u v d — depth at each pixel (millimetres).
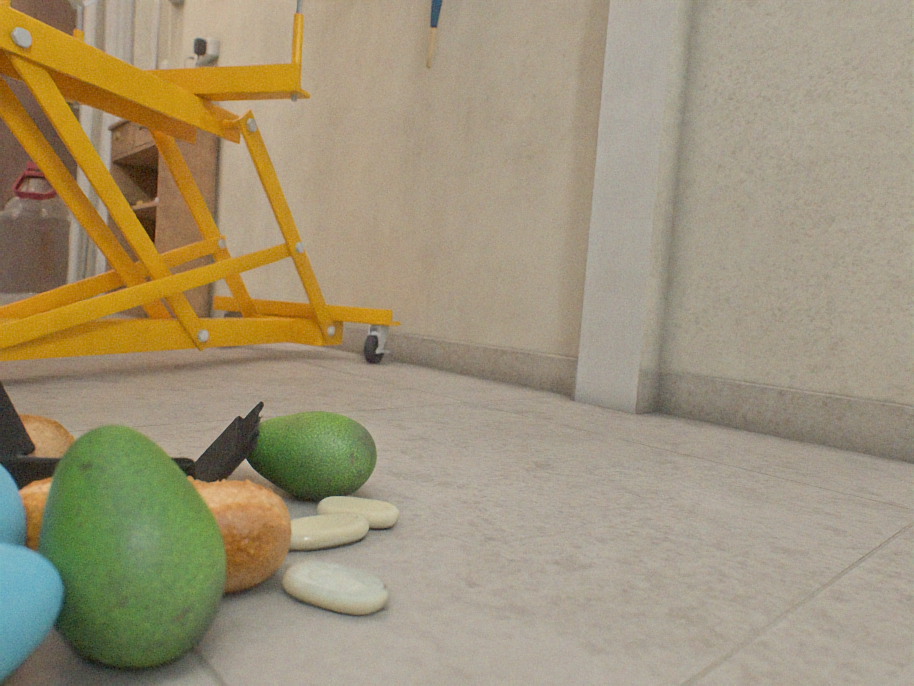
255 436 456
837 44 876
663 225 1035
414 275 1549
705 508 541
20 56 802
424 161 1527
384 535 425
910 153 813
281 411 826
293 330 1488
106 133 3636
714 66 1004
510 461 653
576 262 1195
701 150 1018
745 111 967
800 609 361
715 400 988
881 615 361
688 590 375
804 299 903
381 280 1648
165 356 1323
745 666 296
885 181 833
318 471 461
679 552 435
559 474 616
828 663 305
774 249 934
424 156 1527
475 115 1400
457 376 1361
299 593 323
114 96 1050
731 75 984
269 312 1568
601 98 1087
